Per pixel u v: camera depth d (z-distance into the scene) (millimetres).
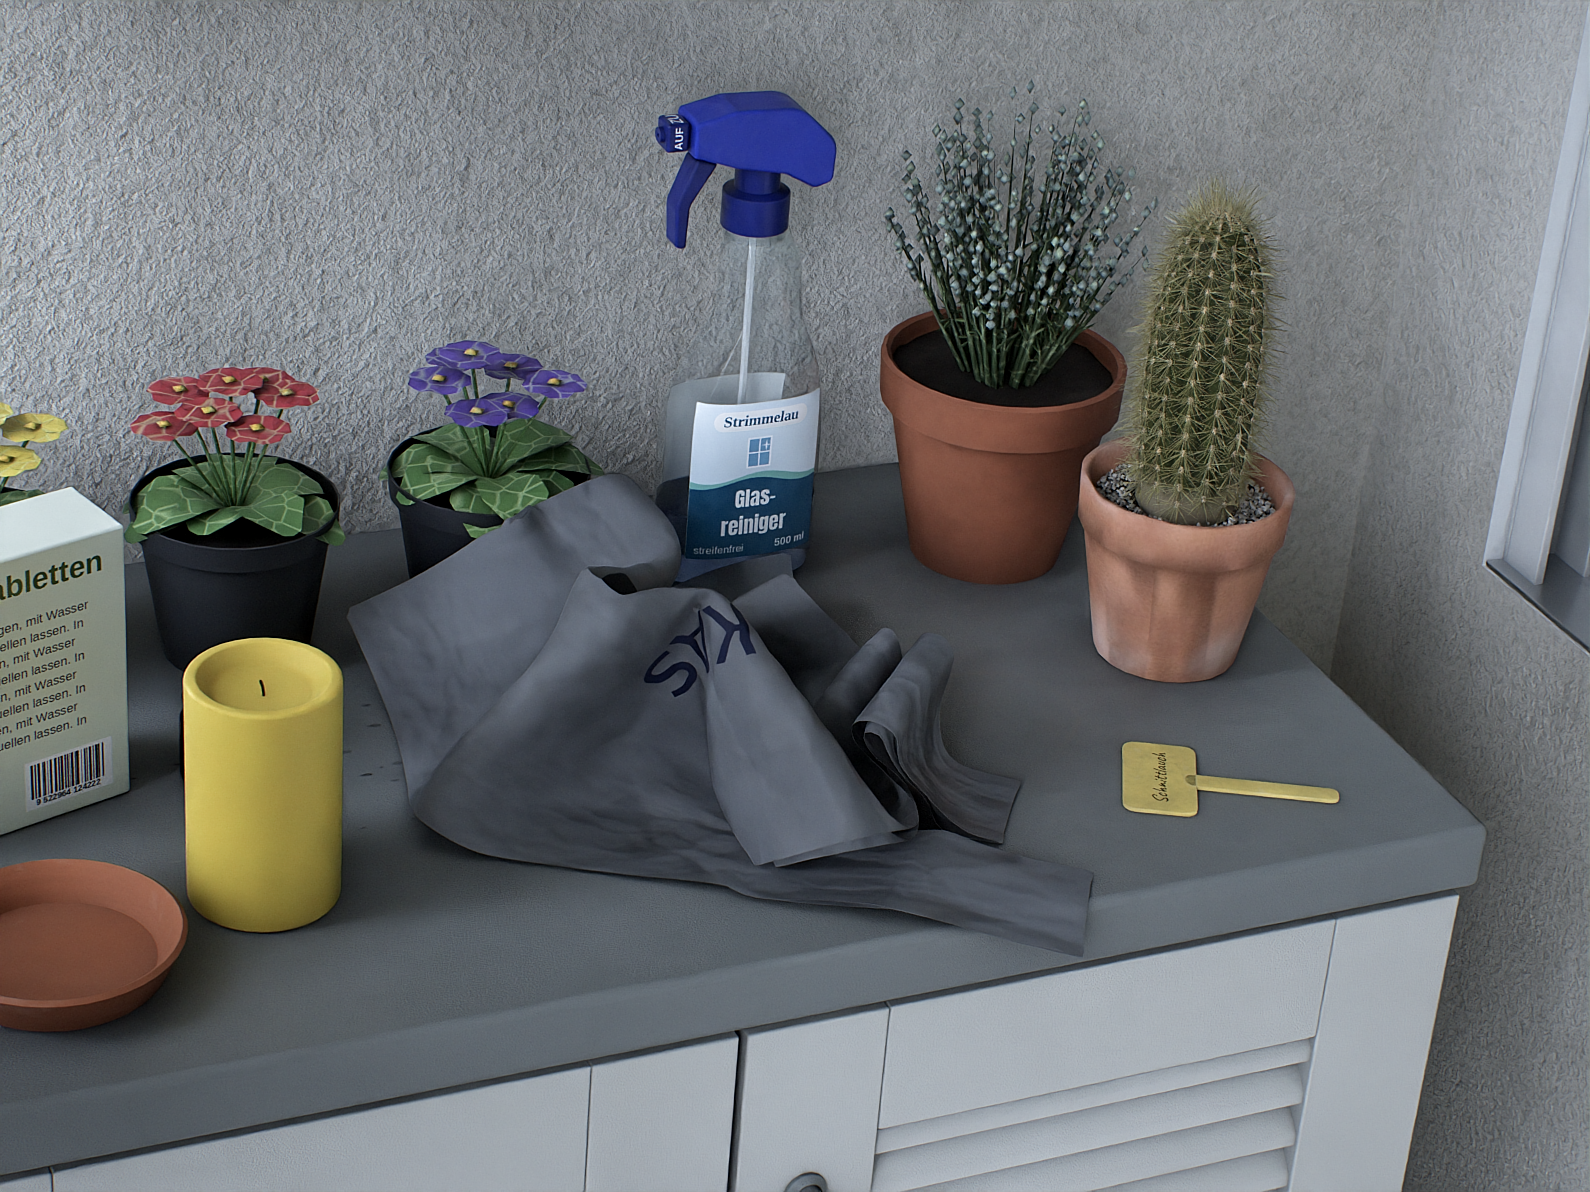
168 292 1751
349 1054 1467
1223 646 1776
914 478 1841
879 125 1873
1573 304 1932
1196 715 1755
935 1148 1654
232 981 1497
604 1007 1511
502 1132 1527
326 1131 1487
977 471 1810
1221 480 1742
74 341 1743
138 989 1457
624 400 1891
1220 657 1781
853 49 1844
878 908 1583
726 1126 1580
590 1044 1518
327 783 1510
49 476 1773
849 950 1555
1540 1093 2048
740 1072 1574
